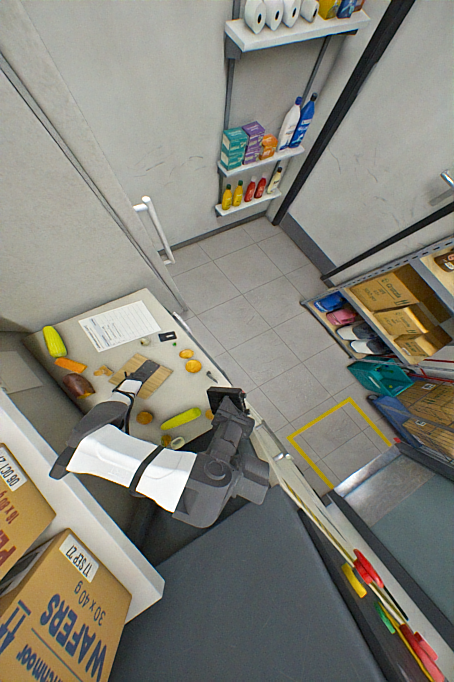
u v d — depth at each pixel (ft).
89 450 0.782
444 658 2.565
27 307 1.805
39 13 1.481
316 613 0.692
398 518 4.328
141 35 1.796
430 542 3.773
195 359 2.414
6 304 1.629
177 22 1.821
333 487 5.321
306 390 5.583
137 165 2.885
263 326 5.666
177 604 0.908
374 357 5.575
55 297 1.862
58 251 1.356
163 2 1.686
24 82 0.641
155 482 0.733
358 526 4.279
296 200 5.050
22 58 0.593
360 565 0.874
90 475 1.747
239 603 0.811
